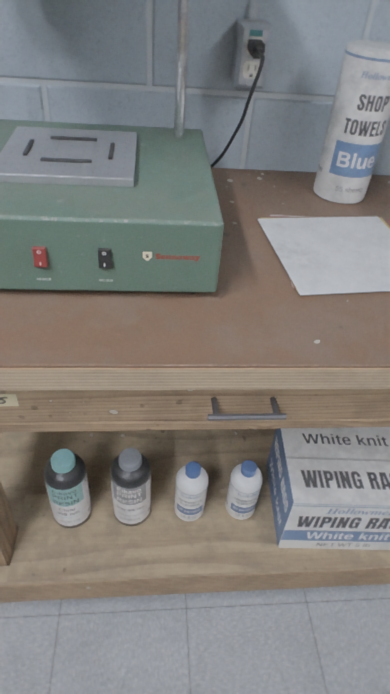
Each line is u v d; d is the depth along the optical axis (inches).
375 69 31.81
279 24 35.50
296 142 41.19
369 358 24.35
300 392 27.82
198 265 25.45
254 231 33.53
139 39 35.47
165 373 23.29
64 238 23.87
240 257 30.80
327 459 43.28
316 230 33.88
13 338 23.57
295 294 28.13
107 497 47.22
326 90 38.68
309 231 33.70
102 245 24.27
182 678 43.11
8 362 22.32
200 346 24.11
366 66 31.89
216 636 45.84
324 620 47.59
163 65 36.68
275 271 29.85
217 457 51.67
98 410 27.56
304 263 30.43
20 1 33.49
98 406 27.34
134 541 44.12
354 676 44.18
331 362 23.92
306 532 42.84
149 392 26.90
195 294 27.42
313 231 33.74
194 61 36.66
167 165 28.96
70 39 35.15
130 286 25.99
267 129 40.31
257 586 44.86
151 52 36.20
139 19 34.67
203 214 24.50
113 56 36.05
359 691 43.34
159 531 45.00
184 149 31.16
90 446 51.56
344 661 45.03
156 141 31.89
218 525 45.87
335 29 35.97
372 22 35.94
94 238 23.99
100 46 35.58
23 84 36.93
